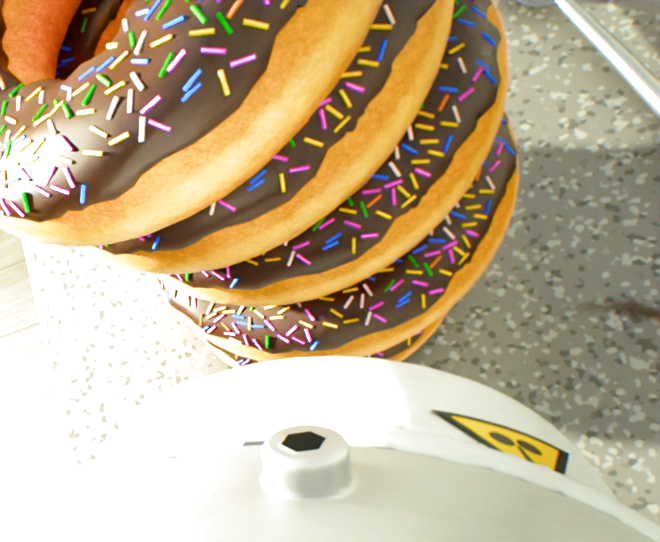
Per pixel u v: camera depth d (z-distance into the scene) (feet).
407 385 0.294
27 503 4.249
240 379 0.330
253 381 0.322
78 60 0.558
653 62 0.826
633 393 0.749
